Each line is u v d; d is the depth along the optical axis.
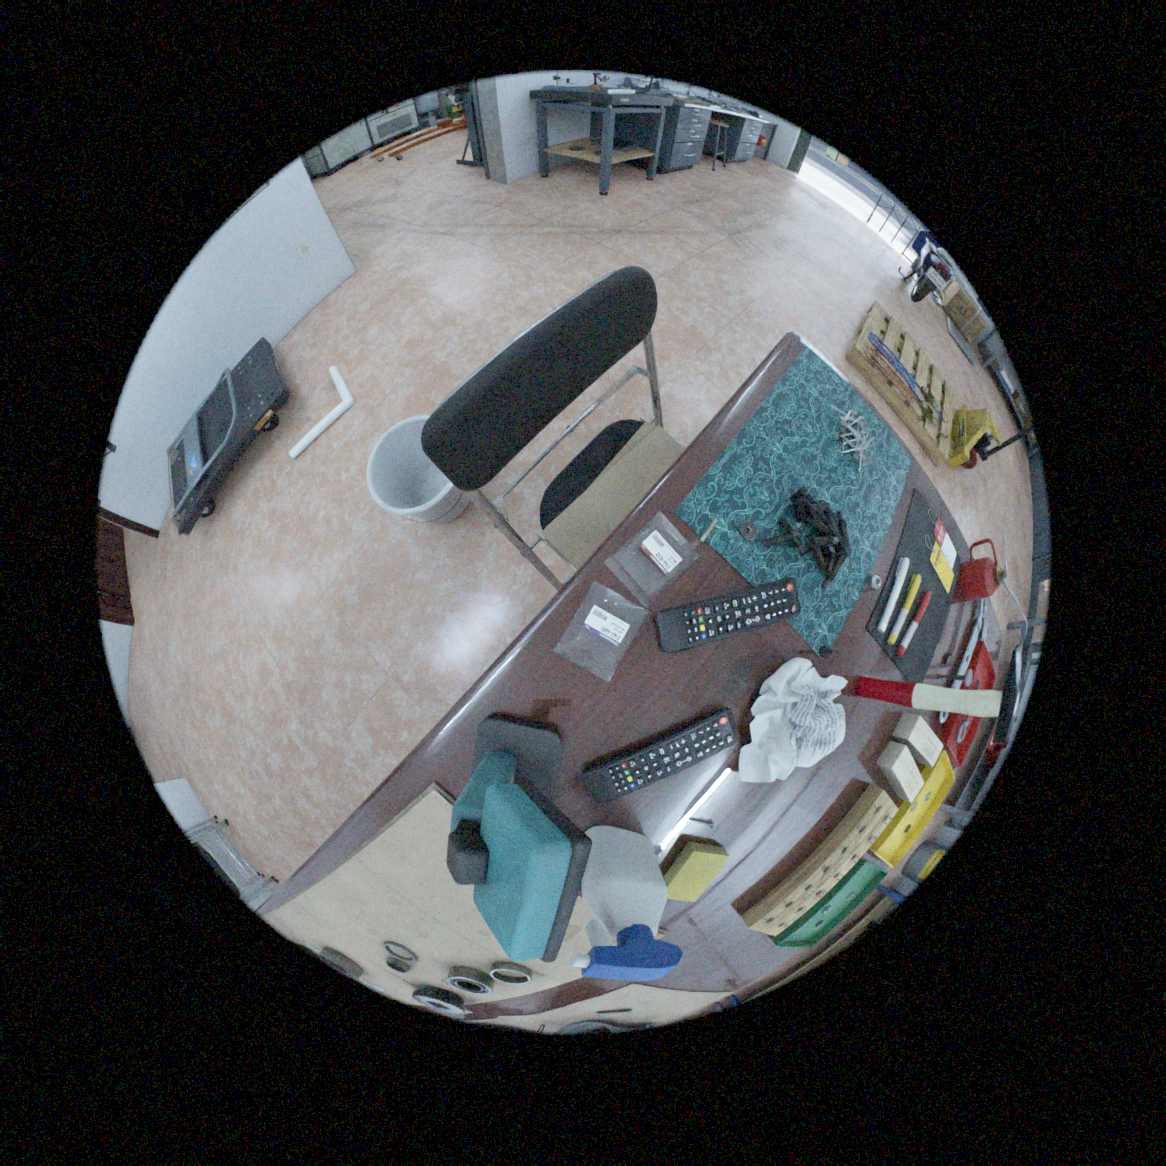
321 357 1.361
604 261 1.445
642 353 1.343
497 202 1.570
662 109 0.911
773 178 1.842
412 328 1.373
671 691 0.424
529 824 0.178
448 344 1.351
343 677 1.133
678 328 1.371
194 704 1.068
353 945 0.303
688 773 0.406
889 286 1.580
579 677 0.427
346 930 0.315
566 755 0.411
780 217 1.636
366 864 0.360
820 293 1.470
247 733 1.069
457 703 0.425
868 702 0.415
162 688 1.058
